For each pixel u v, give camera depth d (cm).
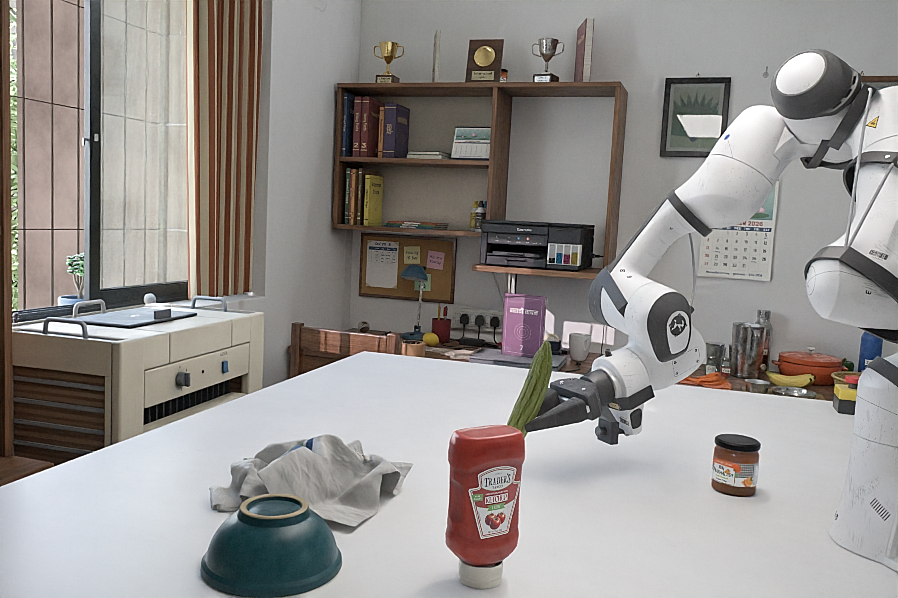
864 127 103.7
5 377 149.0
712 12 299.6
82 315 190.8
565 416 116.5
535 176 326.3
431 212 341.2
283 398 162.9
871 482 98.0
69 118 376.2
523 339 291.1
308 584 81.2
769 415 169.9
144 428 168.2
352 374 190.2
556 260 288.7
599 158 317.4
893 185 100.0
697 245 308.1
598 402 118.3
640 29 308.4
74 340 157.5
